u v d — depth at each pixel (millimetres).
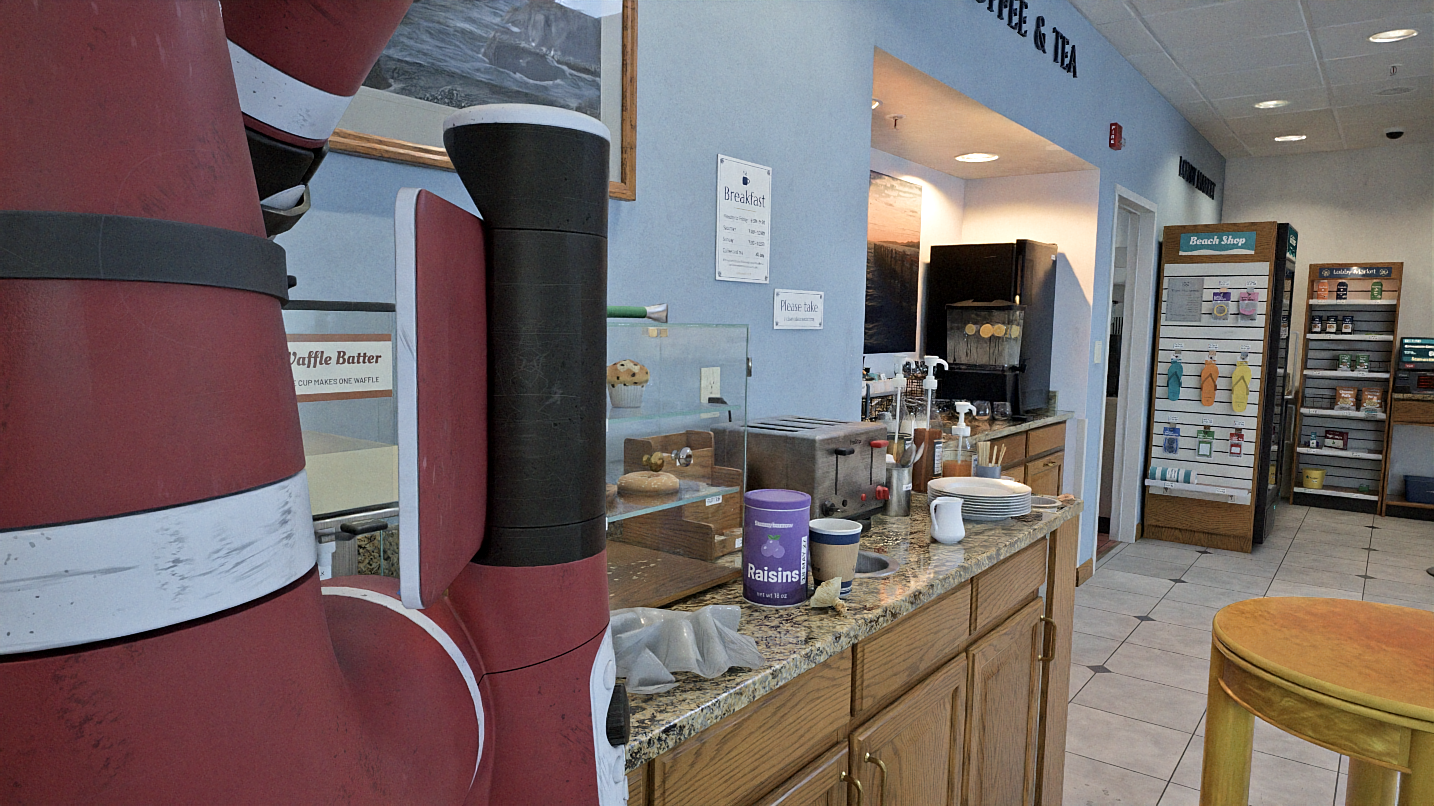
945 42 2931
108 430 224
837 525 1496
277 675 258
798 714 1236
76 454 221
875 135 3786
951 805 1738
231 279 247
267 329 264
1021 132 3671
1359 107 5618
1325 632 1805
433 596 351
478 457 410
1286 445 7306
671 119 1886
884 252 4139
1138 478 5649
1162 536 5752
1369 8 3895
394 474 1088
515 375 423
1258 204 7312
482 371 415
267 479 258
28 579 219
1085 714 3153
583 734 452
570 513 440
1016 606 2018
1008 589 1904
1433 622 1880
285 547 264
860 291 2599
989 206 4837
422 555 341
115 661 227
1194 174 6345
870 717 1463
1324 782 2710
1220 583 4810
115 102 224
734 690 1071
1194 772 2756
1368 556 5451
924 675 1628
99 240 220
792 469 1792
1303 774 2757
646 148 1831
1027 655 2047
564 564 439
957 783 1748
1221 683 1825
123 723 228
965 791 1801
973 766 1813
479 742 417
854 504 1891
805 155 2310
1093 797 2598
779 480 1813
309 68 407
